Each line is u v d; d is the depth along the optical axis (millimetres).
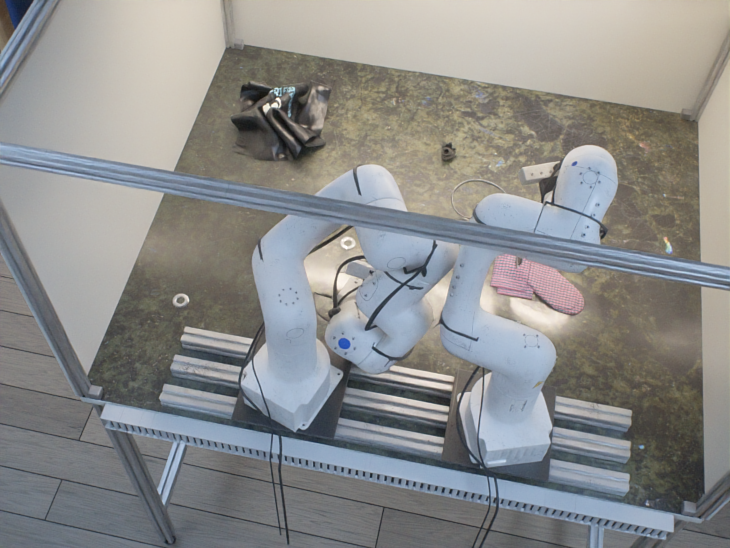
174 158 1869
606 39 1888
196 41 1873
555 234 1186
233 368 1586
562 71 1981
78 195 1426
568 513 1501
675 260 972
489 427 1447
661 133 1976
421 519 2361
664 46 1873
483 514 2373
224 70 2053
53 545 2298
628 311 1711
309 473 2425
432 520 2360
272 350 1411
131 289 1710
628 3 1805
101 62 1420
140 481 1931
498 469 1486
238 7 2014
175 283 1721
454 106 2006
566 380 1624
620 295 1731
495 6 1875
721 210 1706
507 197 1217
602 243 1801
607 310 1711
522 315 1700
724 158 1749
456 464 1494
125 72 1525
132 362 1622
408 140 1945
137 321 1671
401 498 2392
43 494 2373
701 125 1965
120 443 1784
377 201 1266
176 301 1698
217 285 1721
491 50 1972
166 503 2154
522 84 2035
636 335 1681
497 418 1441
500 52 1972
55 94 1284
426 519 2361
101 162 1030
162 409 1571
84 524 2331
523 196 1864
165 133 1785
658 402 1603
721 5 1767
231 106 1989
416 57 2031
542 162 1919
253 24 2046
